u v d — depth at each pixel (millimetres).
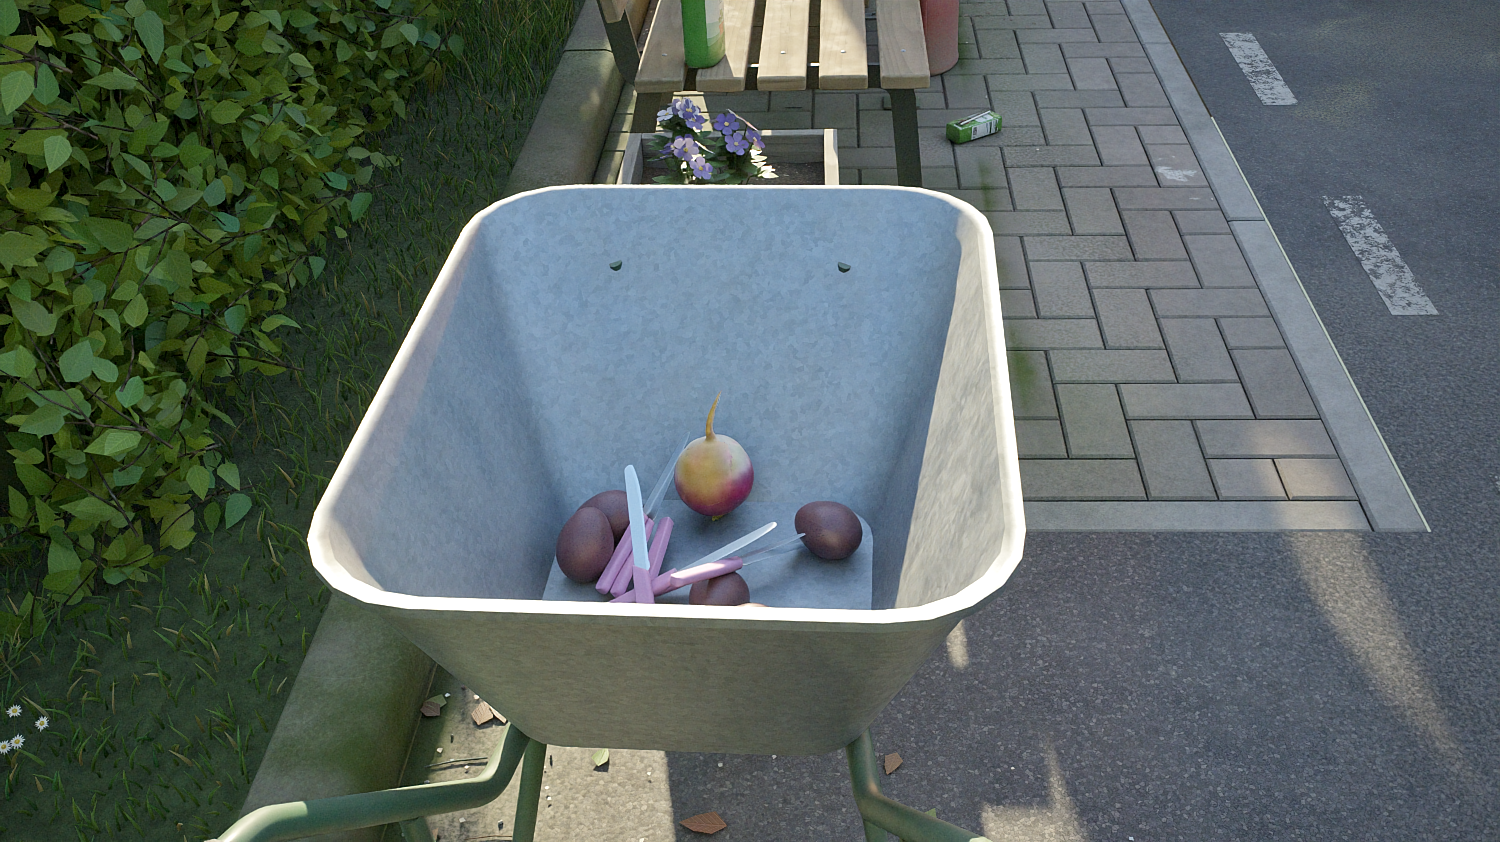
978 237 1510
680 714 1215
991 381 1288
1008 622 1833
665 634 1089
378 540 1215
